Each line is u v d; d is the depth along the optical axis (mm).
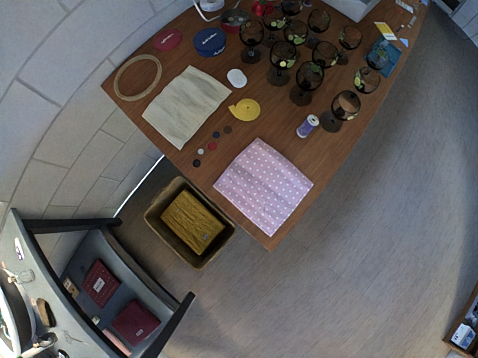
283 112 517
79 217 871
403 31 585
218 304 1109
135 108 526
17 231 412
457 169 1234
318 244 1169
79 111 540
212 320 1088
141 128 515
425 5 640
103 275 890
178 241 1097
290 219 472
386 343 1005
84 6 319
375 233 1171
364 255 1148
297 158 496
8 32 189
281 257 1160
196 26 576
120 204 1188
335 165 492
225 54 552
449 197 1195
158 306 888
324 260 1151
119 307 879
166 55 556
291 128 510
